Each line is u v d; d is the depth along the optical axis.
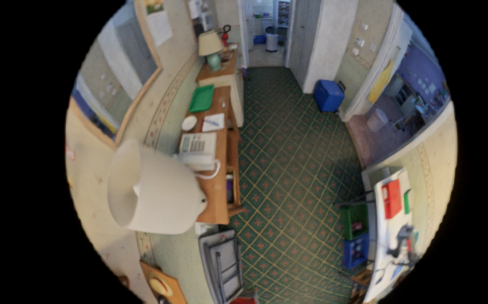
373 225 0.858
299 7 1.020
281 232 1.051
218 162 0.569
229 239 0.889
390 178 0.537
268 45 2.655
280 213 1.149
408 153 0.537
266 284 0.724
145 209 0.133
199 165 0.549
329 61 1.346
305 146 1.493
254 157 1.440
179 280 0.251
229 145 1.180
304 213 1.134
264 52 2.812
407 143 0.600
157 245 0.280
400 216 0.375
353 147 1.471
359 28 0.662
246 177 1.334
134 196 0.231
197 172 0.571
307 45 1.327
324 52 1.224
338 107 1.615
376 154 1.401
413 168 0.459
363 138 1.537
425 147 0.319
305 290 0.622
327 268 0.761
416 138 0.426
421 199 0.276
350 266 0.628
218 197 0.518
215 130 0.684
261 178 1.327
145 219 0.130
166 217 0.183
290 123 1.653
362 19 0.516
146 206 0.137
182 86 0.709
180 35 0.517
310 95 1.930
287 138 1.547
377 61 0.680
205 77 0.899
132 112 0.299
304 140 1.531
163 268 0.220
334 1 0.490
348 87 1.362
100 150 0.138
